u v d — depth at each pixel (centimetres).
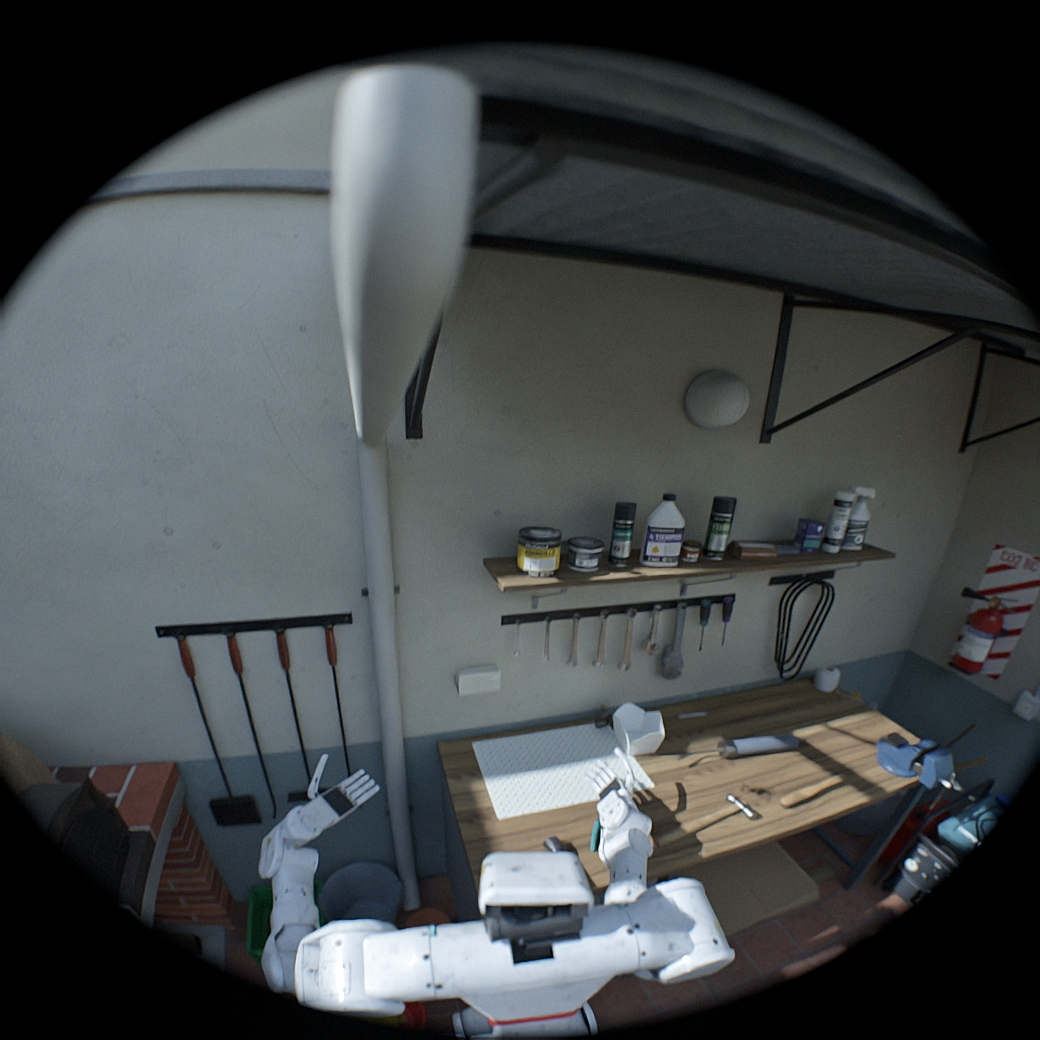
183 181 85.7
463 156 20.4
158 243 91.6
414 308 25.9
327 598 132.0
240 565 122.3
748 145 36.9
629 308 125.1
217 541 118.6
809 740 160.9
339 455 119.3
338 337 109.5
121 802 116.7
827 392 152.2
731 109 28.1
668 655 167.7
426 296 25.1
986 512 183.3
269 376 108.5
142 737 131.6
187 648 124.3
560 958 52.3
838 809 129.9
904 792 190.3
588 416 133.2
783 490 161.6
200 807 145.7
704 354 135.7
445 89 18.3
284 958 66.1
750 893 173.1
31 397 94.7
